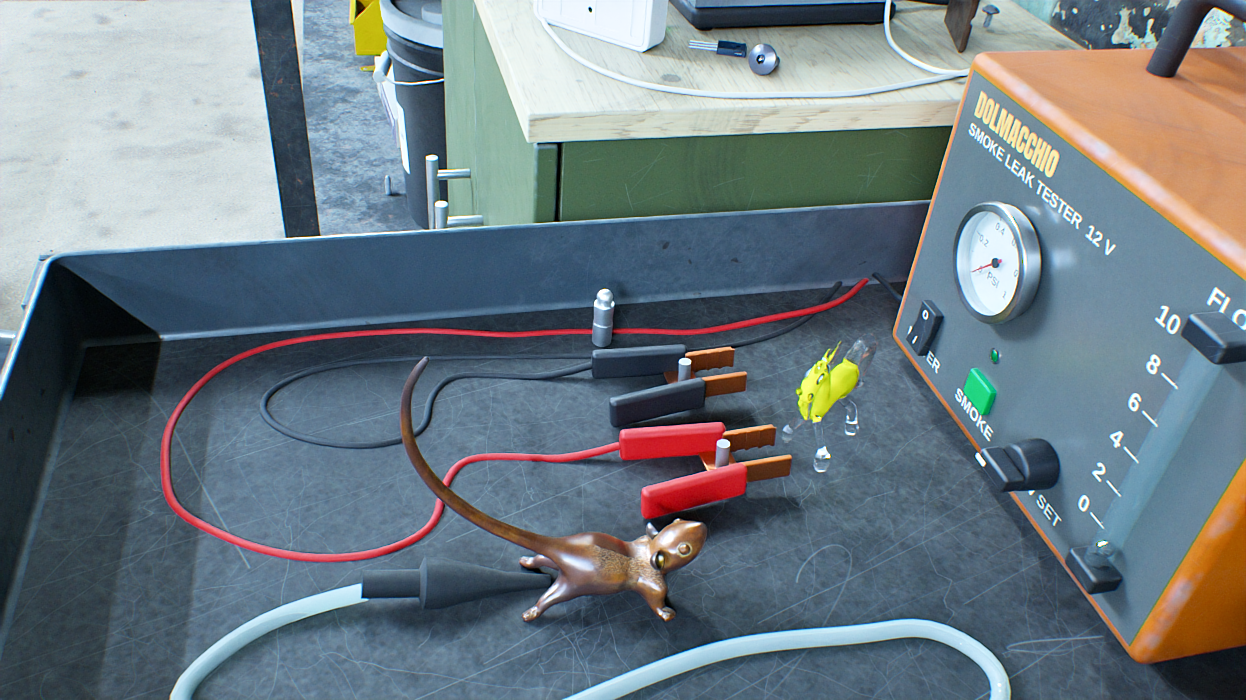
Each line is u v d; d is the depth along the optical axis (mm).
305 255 564
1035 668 437
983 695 424
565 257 607
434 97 1601
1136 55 514
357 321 597
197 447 505
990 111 492
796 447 538
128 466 492
